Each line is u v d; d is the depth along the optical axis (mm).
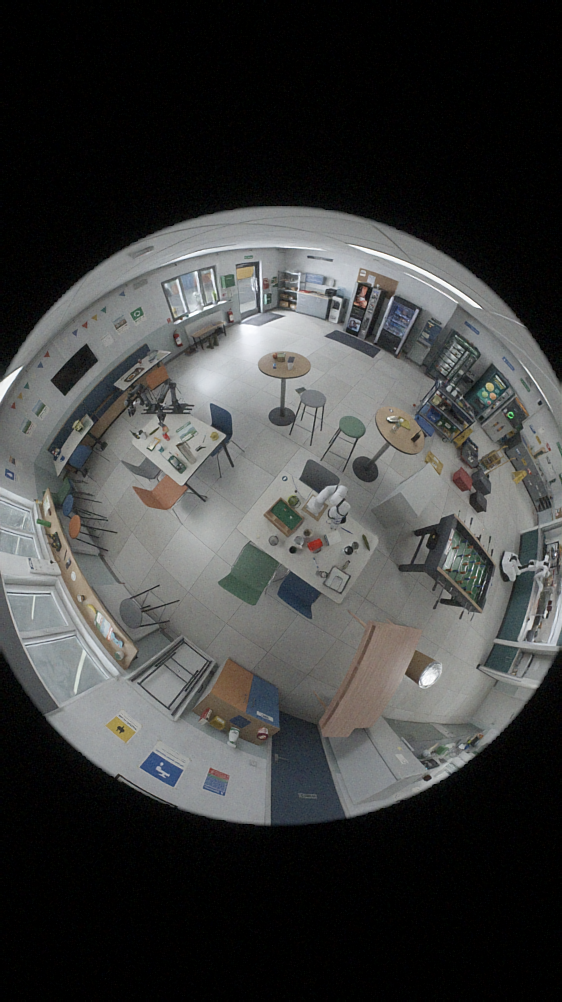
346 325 3679
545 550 1448
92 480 2638
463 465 2898
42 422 1421
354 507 2599
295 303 4152
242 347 3509
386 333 3161
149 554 2375
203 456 1923
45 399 1217
